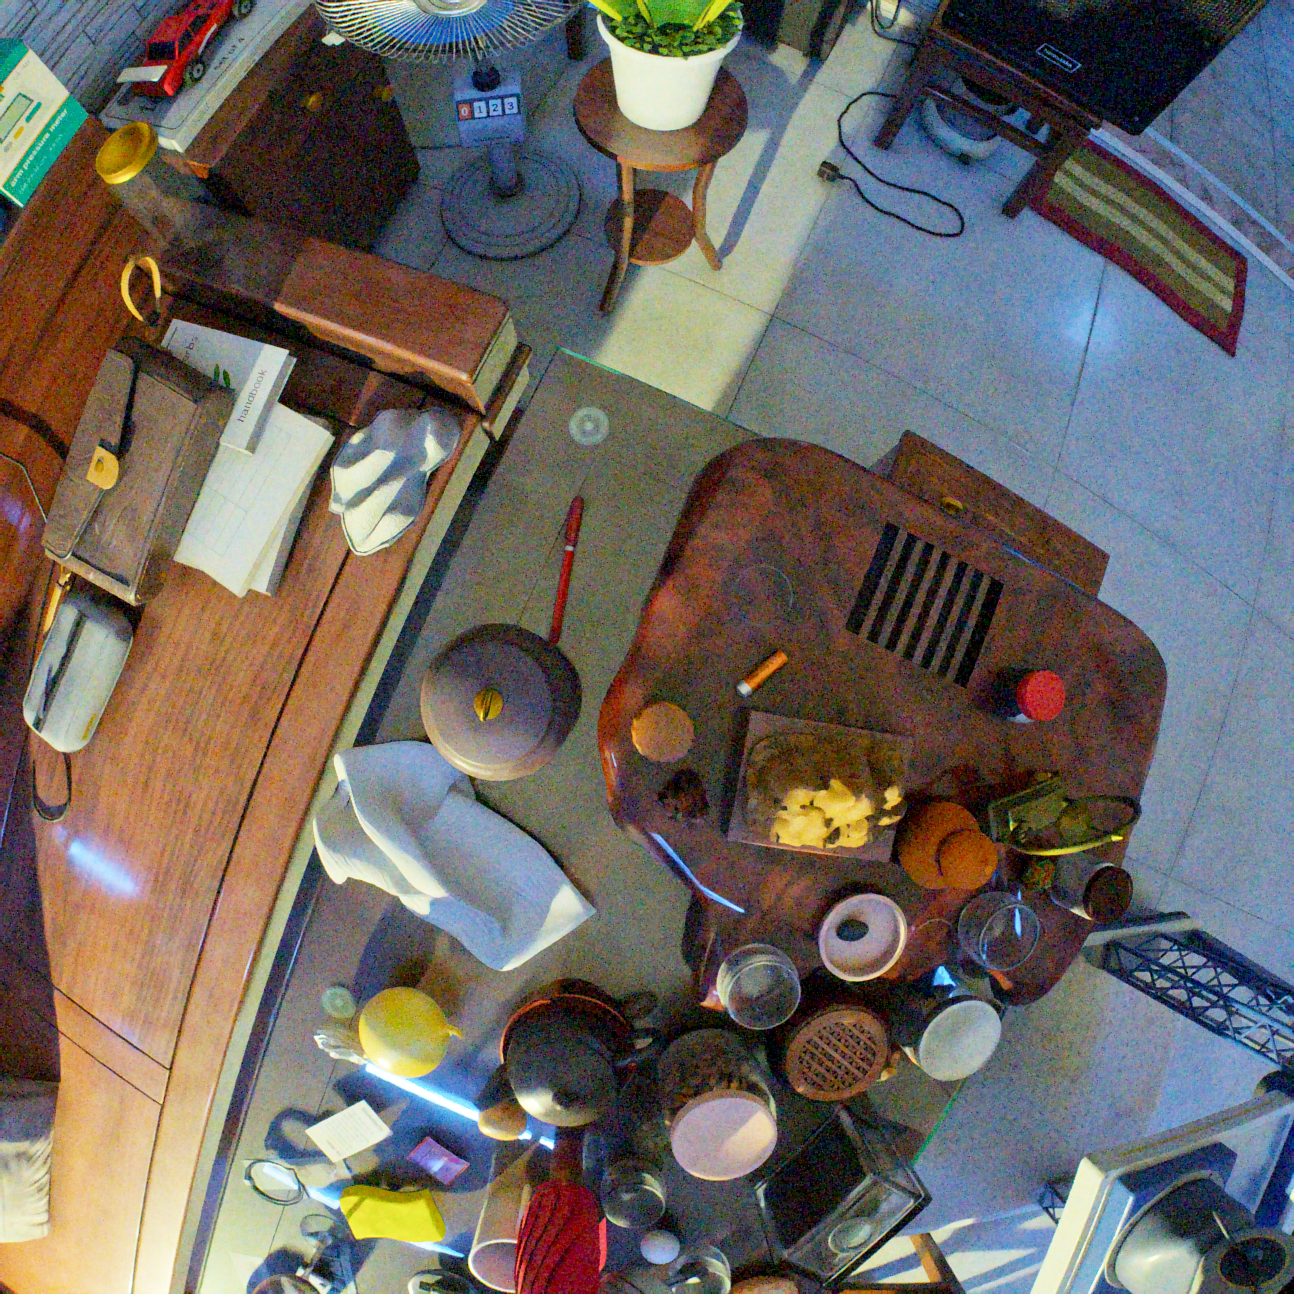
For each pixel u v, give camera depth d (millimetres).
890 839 627
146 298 876
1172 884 1325
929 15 1324
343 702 900
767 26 1278
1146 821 1328
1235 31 636
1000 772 680
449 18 746
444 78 1343
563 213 1311
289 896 978
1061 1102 1115
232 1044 890
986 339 1356
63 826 874
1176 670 1343
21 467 776
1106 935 1132
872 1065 664
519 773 629
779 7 1205
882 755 621
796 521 683
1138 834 1326
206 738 890
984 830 658
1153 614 1346
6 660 874
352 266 802
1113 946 1116
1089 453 1354
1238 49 1465
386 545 888
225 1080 930
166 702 890
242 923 881
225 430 817
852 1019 665
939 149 1375
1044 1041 1119
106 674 841
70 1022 858
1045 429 1352
